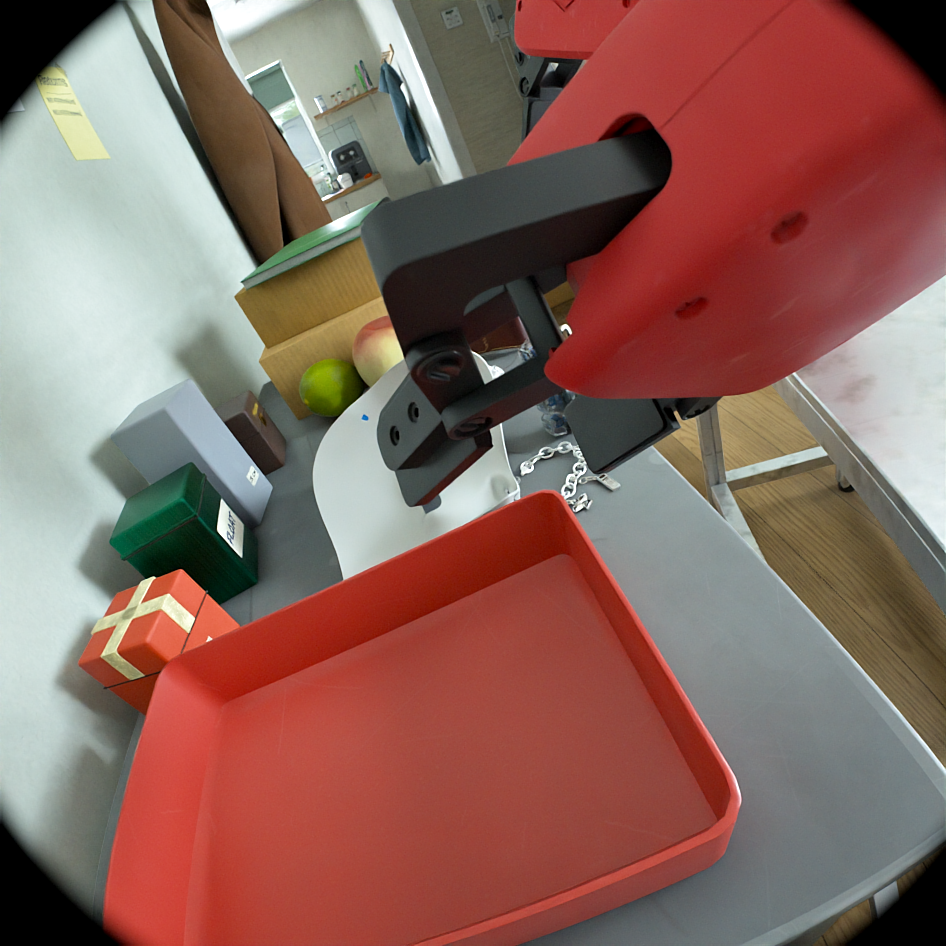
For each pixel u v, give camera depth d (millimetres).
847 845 145
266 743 262
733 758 182
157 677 286
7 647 265
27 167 434
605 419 193
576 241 80
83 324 457
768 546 1165
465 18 2224
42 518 331
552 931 155
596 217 76
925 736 747
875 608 952
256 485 472
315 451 532
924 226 72
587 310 85
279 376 586
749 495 1302
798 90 57
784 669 199
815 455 1136
